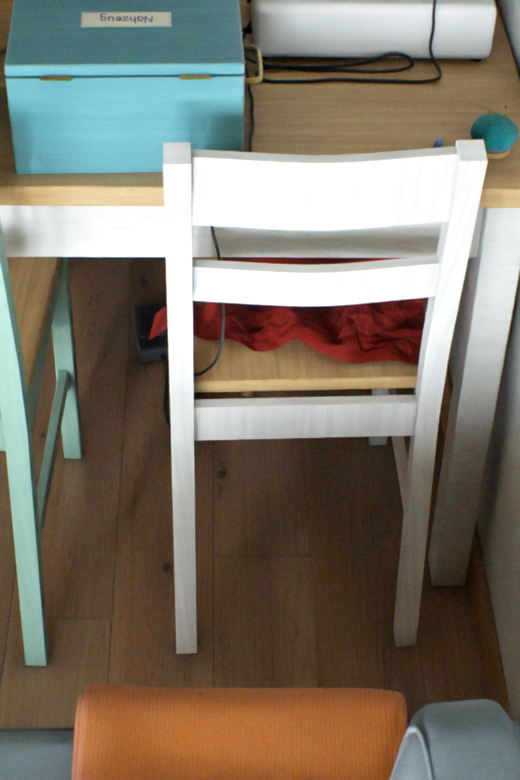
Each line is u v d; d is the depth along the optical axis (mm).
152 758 1342
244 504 2426
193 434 1969
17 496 1992
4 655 2187
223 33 1751
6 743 1369
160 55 1710
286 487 2457
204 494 2439
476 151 1647
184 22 1768
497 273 1898
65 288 2245
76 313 2772
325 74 1974
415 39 1972
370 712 1386
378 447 2532
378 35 1966
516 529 2031
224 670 2179
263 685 2161
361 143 1853
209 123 1751
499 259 1883
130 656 2192
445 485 2170
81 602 2265
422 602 2284
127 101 1723
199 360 1991
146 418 2568
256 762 1344
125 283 2843
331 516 2411
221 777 1331
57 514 2397
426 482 2042
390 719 1382
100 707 1369
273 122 1883
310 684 2164
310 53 1981
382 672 2184
